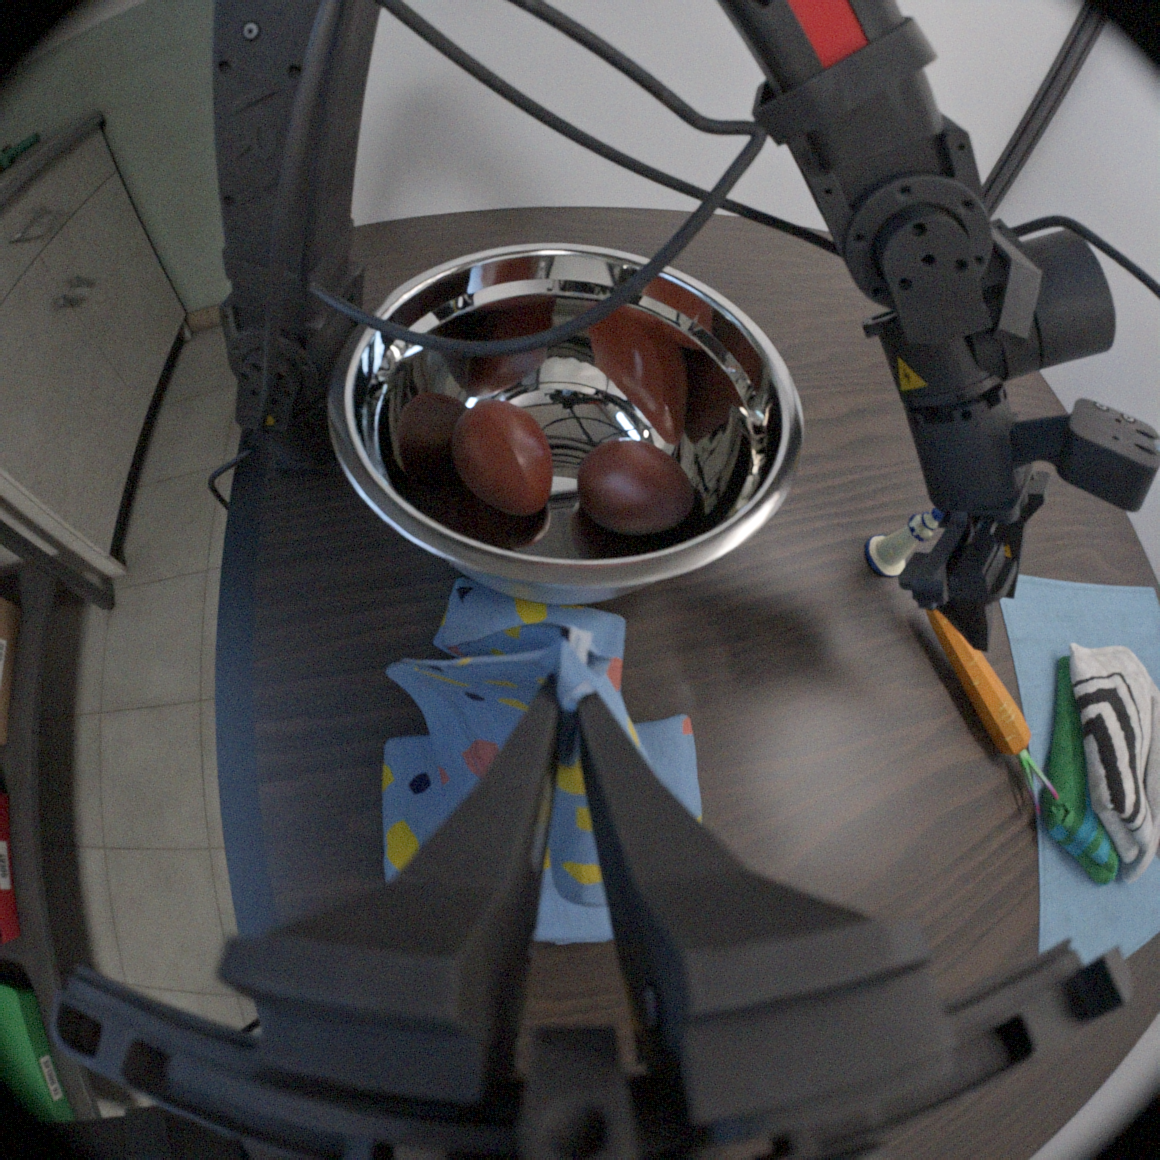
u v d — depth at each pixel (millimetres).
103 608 937
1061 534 397
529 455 285
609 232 494
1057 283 130
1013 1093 173
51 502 712
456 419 318
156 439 1177
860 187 125
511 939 62
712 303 258
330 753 254
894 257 134
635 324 298
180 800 822
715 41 331
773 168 489
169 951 676
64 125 537
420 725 267
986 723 289
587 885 150
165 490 1113
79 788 772
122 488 985
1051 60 258
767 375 241
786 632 314
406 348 252
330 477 325
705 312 266
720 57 349
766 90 131
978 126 394
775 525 348
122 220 833
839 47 83
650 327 295
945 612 245
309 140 123
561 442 352
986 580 188
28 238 508
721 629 310
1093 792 234
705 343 277
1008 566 195
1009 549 250
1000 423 183
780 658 306
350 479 184
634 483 273
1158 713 246
